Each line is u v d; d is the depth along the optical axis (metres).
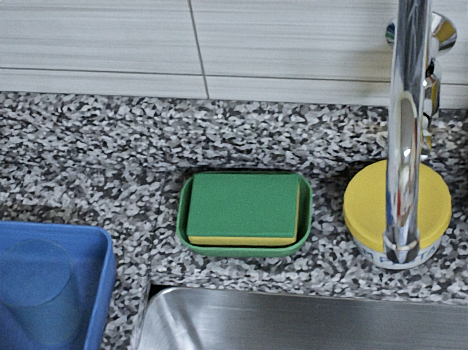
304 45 0.997
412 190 0.682
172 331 1.140
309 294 1.076
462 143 1.039
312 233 1.081
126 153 1.124
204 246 1.070
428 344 1.108
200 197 1.076
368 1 0.945
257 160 1.103
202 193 1.078
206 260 1.077
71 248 1.078
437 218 1.017
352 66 1.010
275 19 0.977
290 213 1.054
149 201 1.123
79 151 1.132
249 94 1.059
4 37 1.045
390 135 0.678
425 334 1.096
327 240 1.075
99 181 1.144
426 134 0.895
